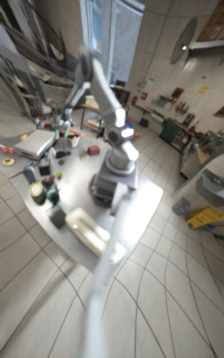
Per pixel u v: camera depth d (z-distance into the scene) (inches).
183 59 93.18
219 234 65.72
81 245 17.52
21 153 24.98
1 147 25.44
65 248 16.20
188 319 39.48
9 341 29.88
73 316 31.89
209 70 89.91
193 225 63.30
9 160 22.68
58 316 31.47
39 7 150.76
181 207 63.12
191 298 42.58
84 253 16.64
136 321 34.74
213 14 80.89
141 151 104.84
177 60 94.15
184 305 40.73
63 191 23.32
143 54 103.90
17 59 75.50
